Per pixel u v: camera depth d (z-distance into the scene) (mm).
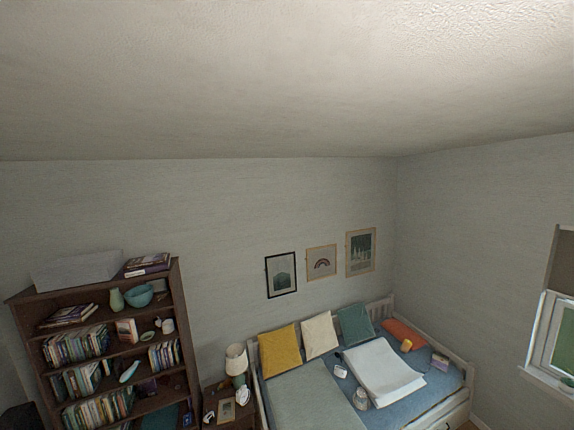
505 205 1568
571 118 892
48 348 1255
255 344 2050
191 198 1671
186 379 1759
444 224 2018
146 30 269
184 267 1738
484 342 1805
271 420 1601
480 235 1745
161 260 1433
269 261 2017
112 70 355
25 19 239
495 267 1671
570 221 1280
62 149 997
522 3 254
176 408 1769
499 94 565
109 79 384
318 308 2354
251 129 814
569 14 276
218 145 1121
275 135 946
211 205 1737
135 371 1537
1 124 593
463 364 1931
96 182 1427
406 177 2360
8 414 1282
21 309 1180
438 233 2085
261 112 618
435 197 2071
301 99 533
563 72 448
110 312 1414
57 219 1382
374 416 1583
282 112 629
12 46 282
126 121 633
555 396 1417
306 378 1894
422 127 934
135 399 1601
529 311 1507
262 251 1980
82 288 1235
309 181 2044
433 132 1064
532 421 1555
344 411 1607
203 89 447
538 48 353
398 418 1586
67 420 1352
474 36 314
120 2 225
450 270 2014
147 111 559
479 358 1857
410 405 1652
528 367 1571
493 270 1686
